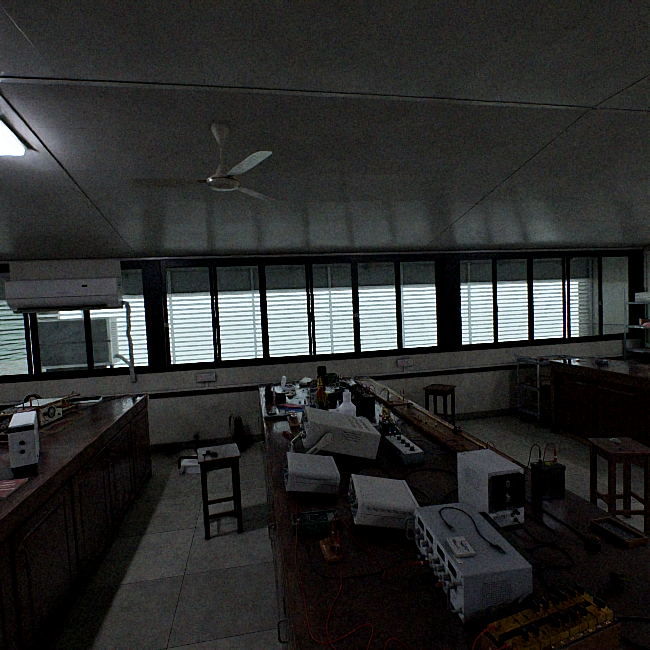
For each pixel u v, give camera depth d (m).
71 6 1.640
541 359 5.666
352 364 5.542
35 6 1.628
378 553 1.391
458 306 5.782
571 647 0.899
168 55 1.993
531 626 0.900
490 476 1.479
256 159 2.312
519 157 3.343
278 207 3.913
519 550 1.163
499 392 5.979
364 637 1.041
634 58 2.185
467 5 1.741
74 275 4.822
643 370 4.208
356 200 3.900
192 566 2.786
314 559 1.374
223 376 5.230
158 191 3.419
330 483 1.809
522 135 3.030
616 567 1.258
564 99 2.623
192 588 2.563
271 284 6.418
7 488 2.018
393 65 2.168
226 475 4.302
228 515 3.157
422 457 2.134
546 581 1.213
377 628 1.068
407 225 4.644
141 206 3.659
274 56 2.043
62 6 1.637
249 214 4.015
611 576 1.180
